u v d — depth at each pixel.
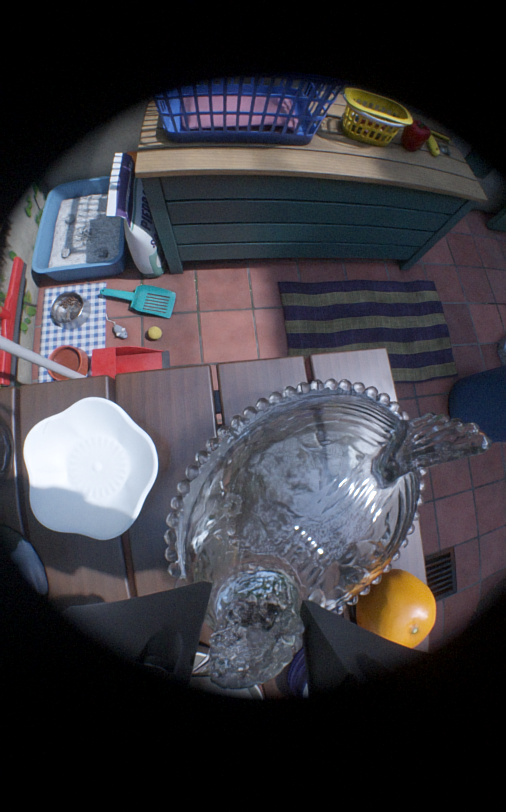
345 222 0.834
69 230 0.918
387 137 0.639
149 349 0.884
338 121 0.676
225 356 0.960
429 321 1.113
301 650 0.184
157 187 0.613
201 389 0.214
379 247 0.981
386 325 1.076
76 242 0.911
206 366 0.218
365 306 1.076
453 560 0.943
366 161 0.654
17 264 0.699
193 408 0.211
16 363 0.775
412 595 0.166
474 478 1.018
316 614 0.086
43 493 0.167
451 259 1.213
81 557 0.178
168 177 0.597
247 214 0.759
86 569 0.177
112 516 0.175
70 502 0.176
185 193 0.653
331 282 1.070
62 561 0.175
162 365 0.917
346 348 1.026
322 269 1.086
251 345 0.981
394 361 1.049
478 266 1.237
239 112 0.513
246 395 0.219
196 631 0.060
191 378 0.215
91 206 0.947
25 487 0.180
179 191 0.644
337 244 0.944
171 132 0.546
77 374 0.641
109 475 0.187
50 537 0.177
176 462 0.202
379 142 0.659
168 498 0.196
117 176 0.671
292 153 0.620
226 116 0.520
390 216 0.819
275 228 0.831
